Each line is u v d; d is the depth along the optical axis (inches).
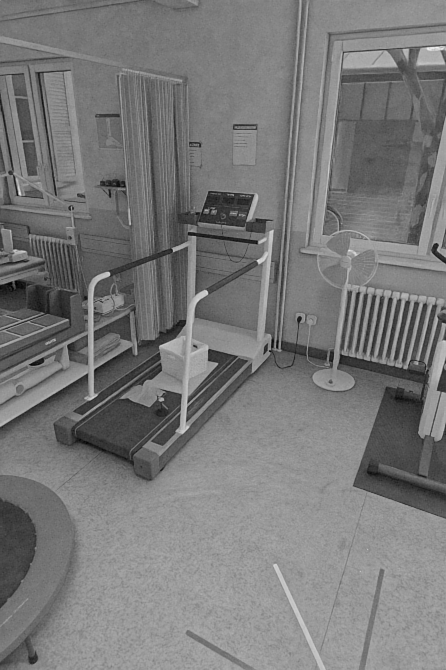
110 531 82.73
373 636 65.99
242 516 86.43
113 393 114.21
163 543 80.47
